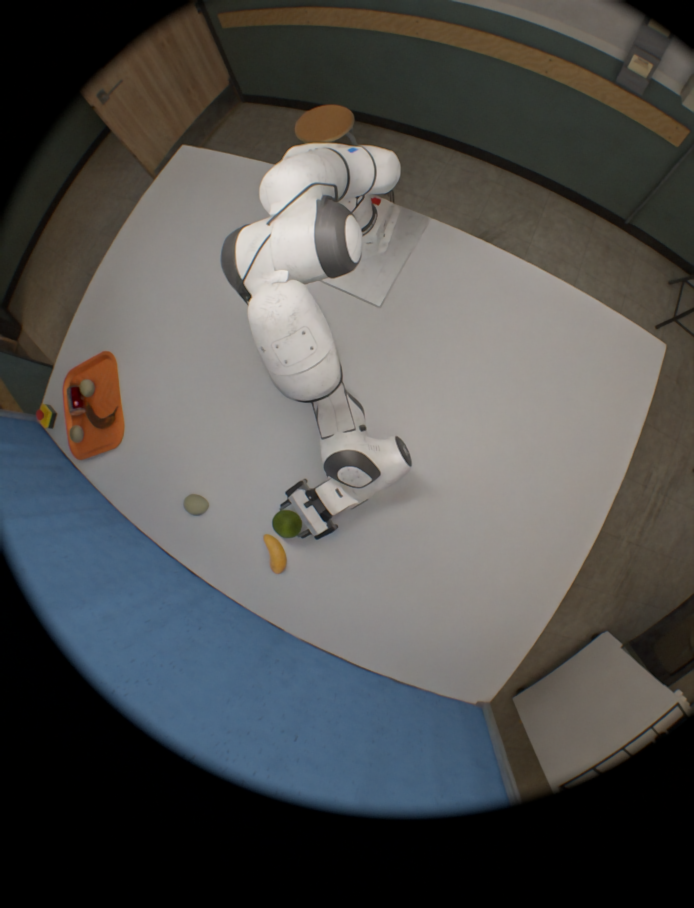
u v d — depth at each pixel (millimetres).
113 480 992
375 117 2056
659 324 1889
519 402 1023
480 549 965
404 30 1276
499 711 1597
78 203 2144
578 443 1005
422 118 1928
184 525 974
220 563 958
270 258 505
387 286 1058
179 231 1118
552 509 979
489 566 958
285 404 1027
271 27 1405
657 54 813
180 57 1406
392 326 1056
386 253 1073
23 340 1968
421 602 944
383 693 810
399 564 961
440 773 511
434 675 904
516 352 1044
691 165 1259
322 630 930
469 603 941
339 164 605
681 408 1855
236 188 1138
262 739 455
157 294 1084
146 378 1042
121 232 1130
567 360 1039
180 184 1153
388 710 738
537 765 1486
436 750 603
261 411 1025
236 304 1072
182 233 1117
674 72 855
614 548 1747
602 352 1042
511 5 946
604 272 1975
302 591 949
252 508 985
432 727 704
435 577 955
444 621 934
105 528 833
